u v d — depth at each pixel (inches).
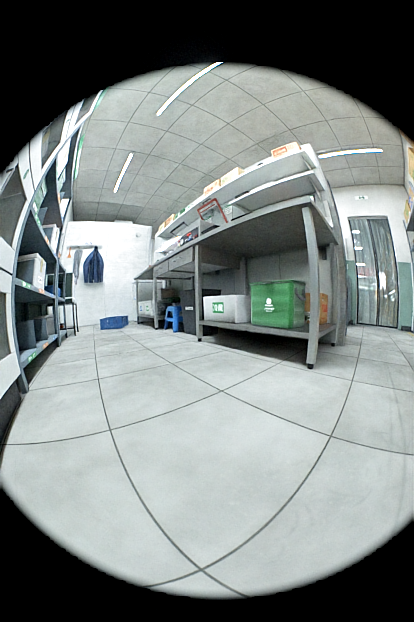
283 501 6.61
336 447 10.42
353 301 96.24
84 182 61.25
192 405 19.82
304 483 7.74
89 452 9.34
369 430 10.84
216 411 18.61
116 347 47.69
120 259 126.16
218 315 49.00
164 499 6.94
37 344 26.54
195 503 6.94
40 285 26.17
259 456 11.41
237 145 58.27
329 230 32.46
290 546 2.85
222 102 23.00
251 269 68.45
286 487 7.79
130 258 132.33
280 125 35.88
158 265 73.73
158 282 124.69
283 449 11.84
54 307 42.05
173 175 86.69
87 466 7.72
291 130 37.83
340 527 2.85
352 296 96.28
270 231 39.42
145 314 99.30
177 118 32.50
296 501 6.34
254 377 27.99
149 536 3.62
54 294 41.36
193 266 62.82
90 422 13.49
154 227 177.28
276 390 23.00
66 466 6.57
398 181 33.69
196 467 10.37
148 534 3.76
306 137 40.07
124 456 10.28
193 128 42.28
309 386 23.07
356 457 8.37
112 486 6.81
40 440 7.47
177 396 21.88
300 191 42.31
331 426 13.46
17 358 12.75
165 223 104.20
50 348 41.54
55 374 23.12
